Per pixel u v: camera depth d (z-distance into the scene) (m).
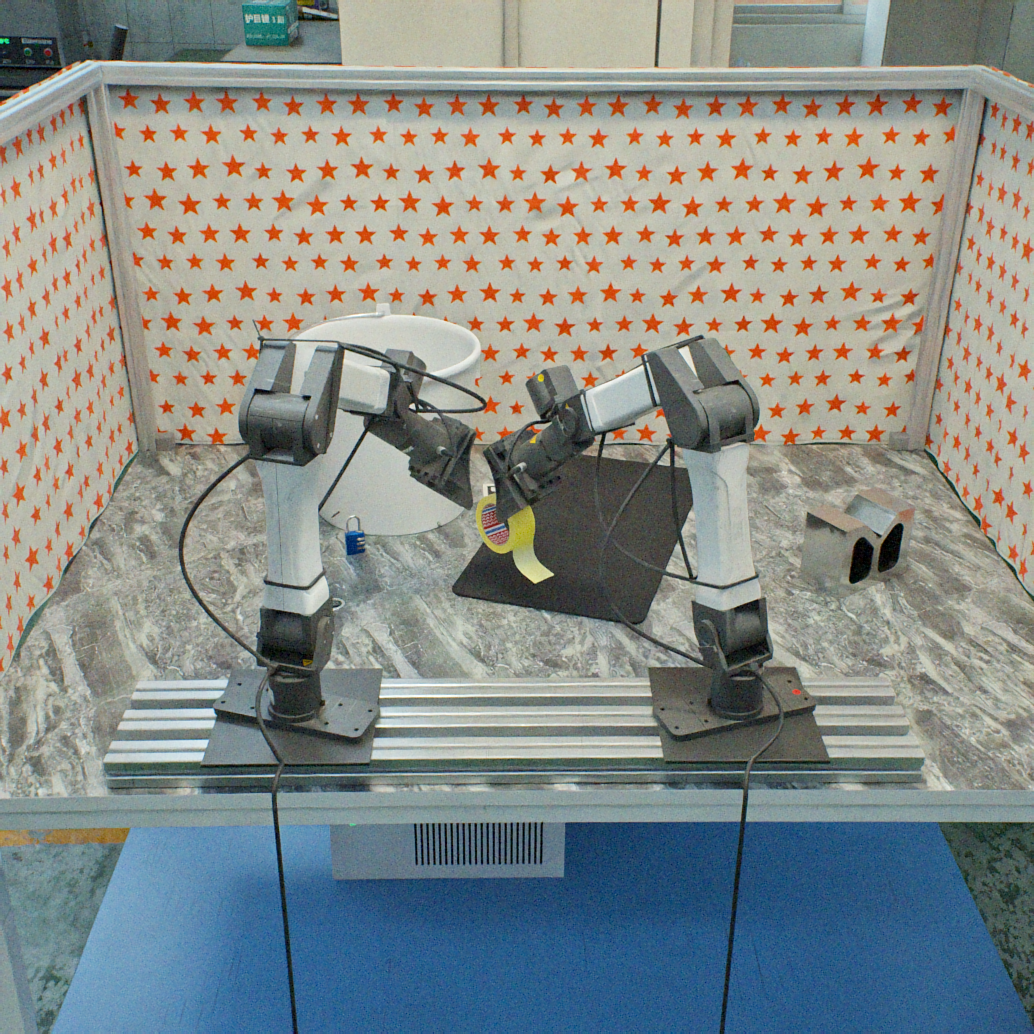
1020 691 1.736
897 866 2.232
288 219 2.239
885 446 2.445
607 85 2.114
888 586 1.979
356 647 1.814
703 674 1.680
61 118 2.008
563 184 2.222
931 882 2.200
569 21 2.282
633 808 1.570
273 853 2.245
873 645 1.831
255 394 1.449
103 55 6.358
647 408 1.574
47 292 1.924
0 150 1.768
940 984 2.006
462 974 2.009
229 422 2.411
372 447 2.022
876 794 1.554
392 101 2.156
